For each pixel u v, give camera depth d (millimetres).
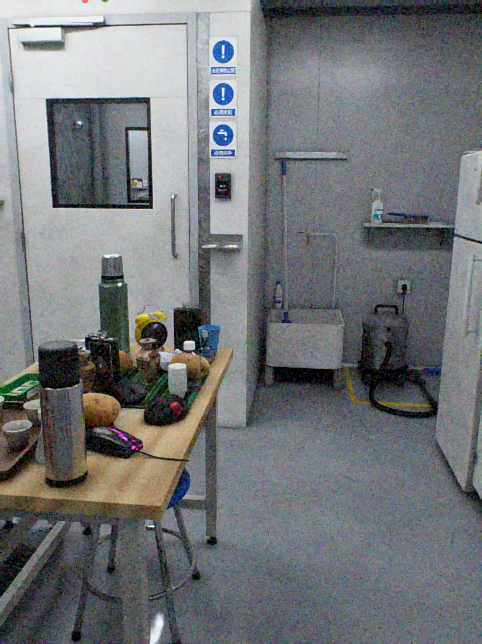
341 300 4028
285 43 3683
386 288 3973
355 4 3513
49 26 2671
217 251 2835
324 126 3773
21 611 1699
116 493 995
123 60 2676
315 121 3772
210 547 2019
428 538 2081
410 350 4055
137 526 1007
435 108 3672
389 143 3752
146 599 1072
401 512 2251
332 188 3859
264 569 1903
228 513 2234
